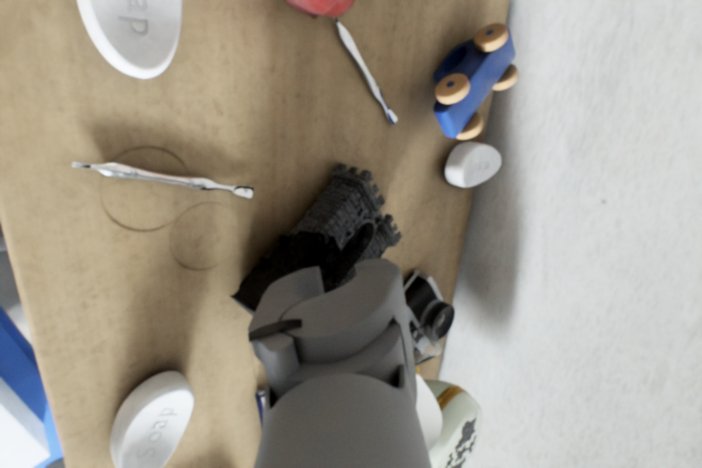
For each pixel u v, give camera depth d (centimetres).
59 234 26.6
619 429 50.6
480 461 68.8
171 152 29.5
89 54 24.5
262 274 33.5
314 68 34.9
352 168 38.8
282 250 34.0
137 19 23.4
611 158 45.7
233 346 39.1
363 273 23.2
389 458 12.2
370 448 12.3
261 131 33.6
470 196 57.9
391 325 19.6
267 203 36.3
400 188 47.5
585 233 49.3
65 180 25.8
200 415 39.2
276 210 37.2
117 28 22.7
